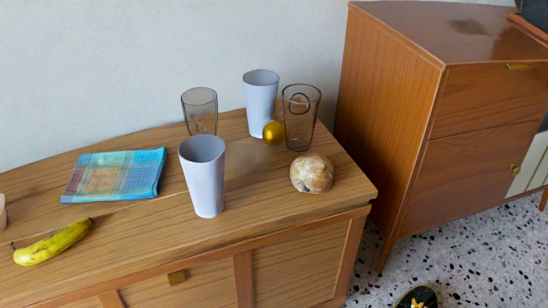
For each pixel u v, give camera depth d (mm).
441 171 1007
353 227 946
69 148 1014
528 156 1134
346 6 1001
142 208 835
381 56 933
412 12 944
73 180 875
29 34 761
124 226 802
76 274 725
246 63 1035
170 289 869
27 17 731
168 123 1082
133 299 847
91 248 765
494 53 801
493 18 996
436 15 946
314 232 913
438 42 810
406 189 1010
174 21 881
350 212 897
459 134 927
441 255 1402
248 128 1020
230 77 1049
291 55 1063
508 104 907
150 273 797
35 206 845
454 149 959
